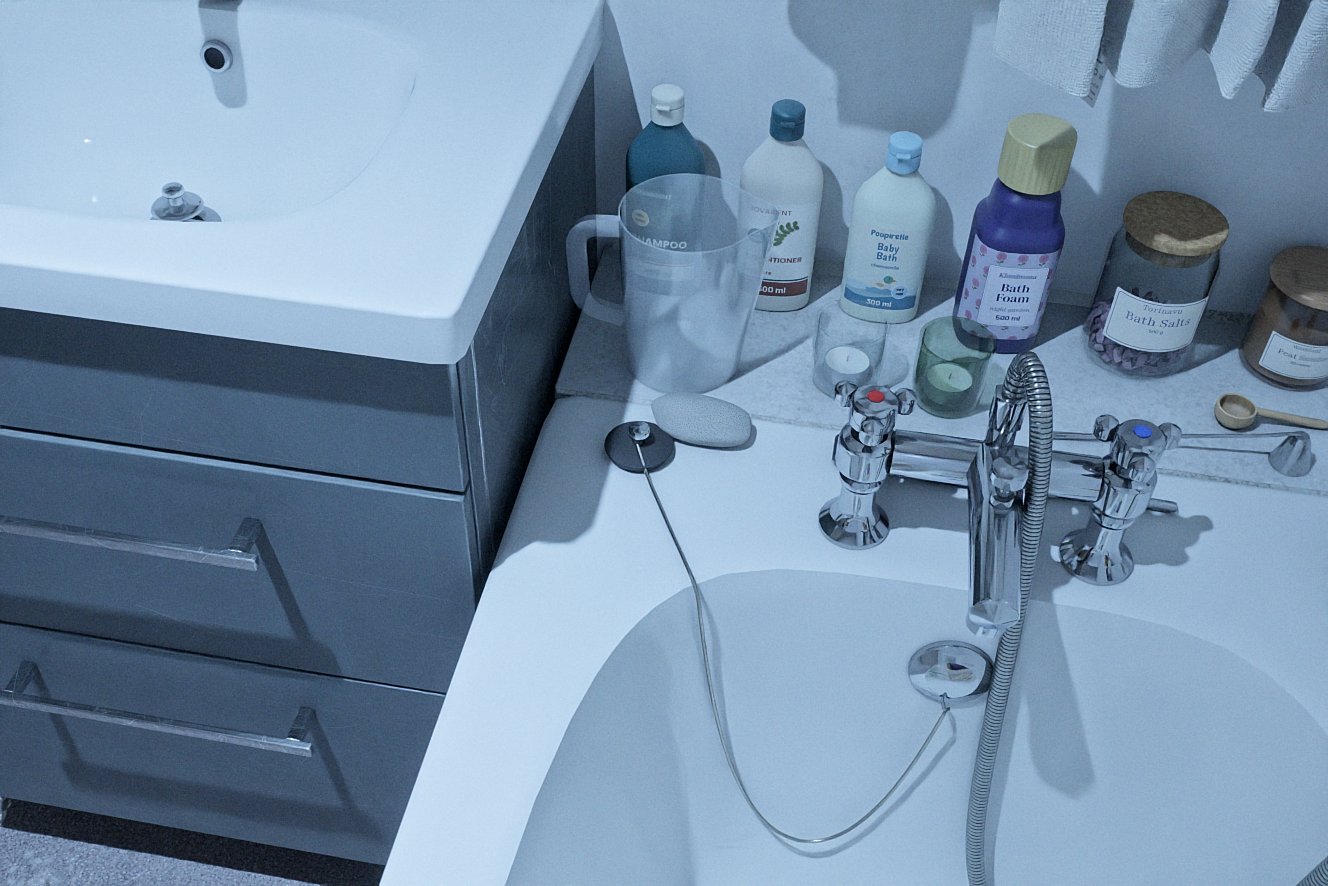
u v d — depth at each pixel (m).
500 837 0.821
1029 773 1.070
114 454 0.938
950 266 1.216
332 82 1.068
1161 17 0.853
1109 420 0.911
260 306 0.798
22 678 1.142
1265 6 0.822
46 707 1.124
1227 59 0.865
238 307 0.802
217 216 1.067
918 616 0.994
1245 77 0.847
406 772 1.171
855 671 1.038
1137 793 1.043
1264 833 0.953
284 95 1.085
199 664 1.109
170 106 1.106
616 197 1.229
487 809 0.834
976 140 1.124
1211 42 0.897
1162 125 1.085
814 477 1.047
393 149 0.908
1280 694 0.919
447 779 0.849
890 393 0.925
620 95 1.155
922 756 1.081
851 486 0.964
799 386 1.124
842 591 0.992
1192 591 0.970
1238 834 0.978
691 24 1.098
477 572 0.977
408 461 0.894
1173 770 1.012
